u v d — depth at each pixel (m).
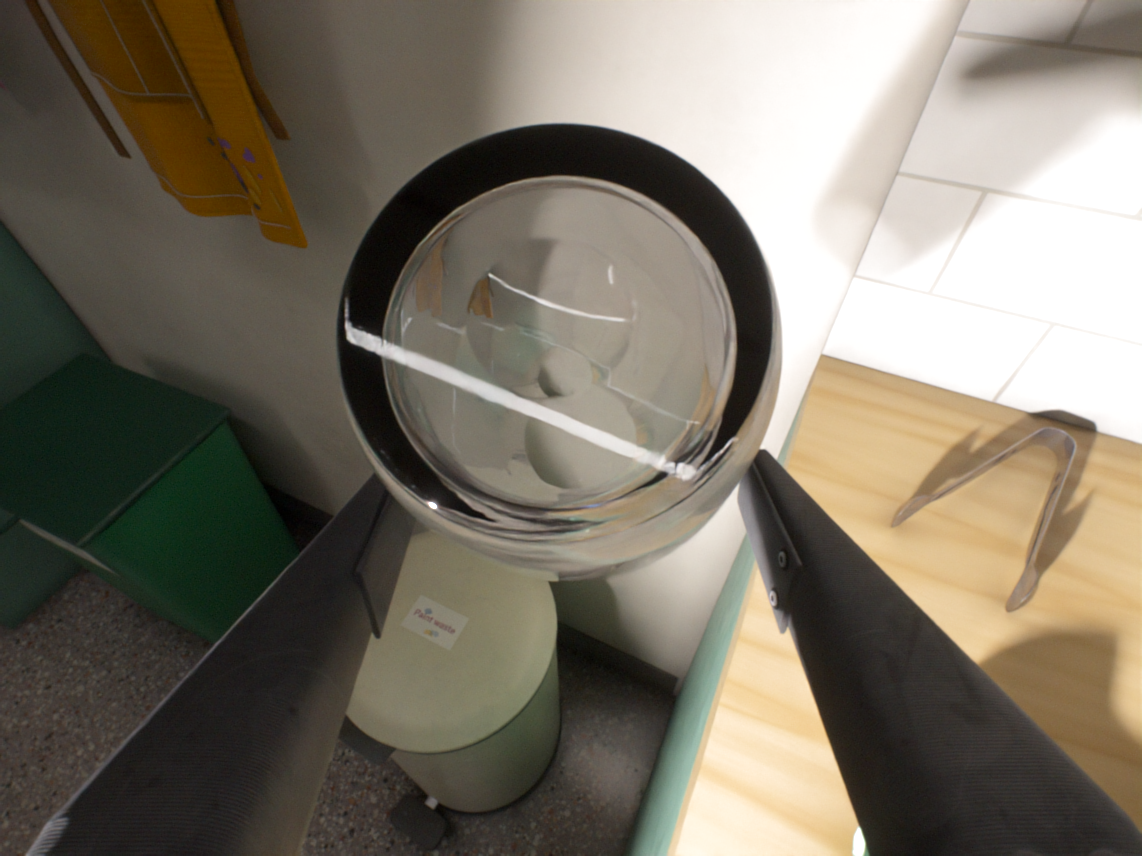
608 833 1.015
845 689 0.076
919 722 0.066
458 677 0.713
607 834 1.014
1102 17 0.282
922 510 0.378
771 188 0.412
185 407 0.981
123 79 0.498
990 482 0.393
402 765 0.819
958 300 0.400
